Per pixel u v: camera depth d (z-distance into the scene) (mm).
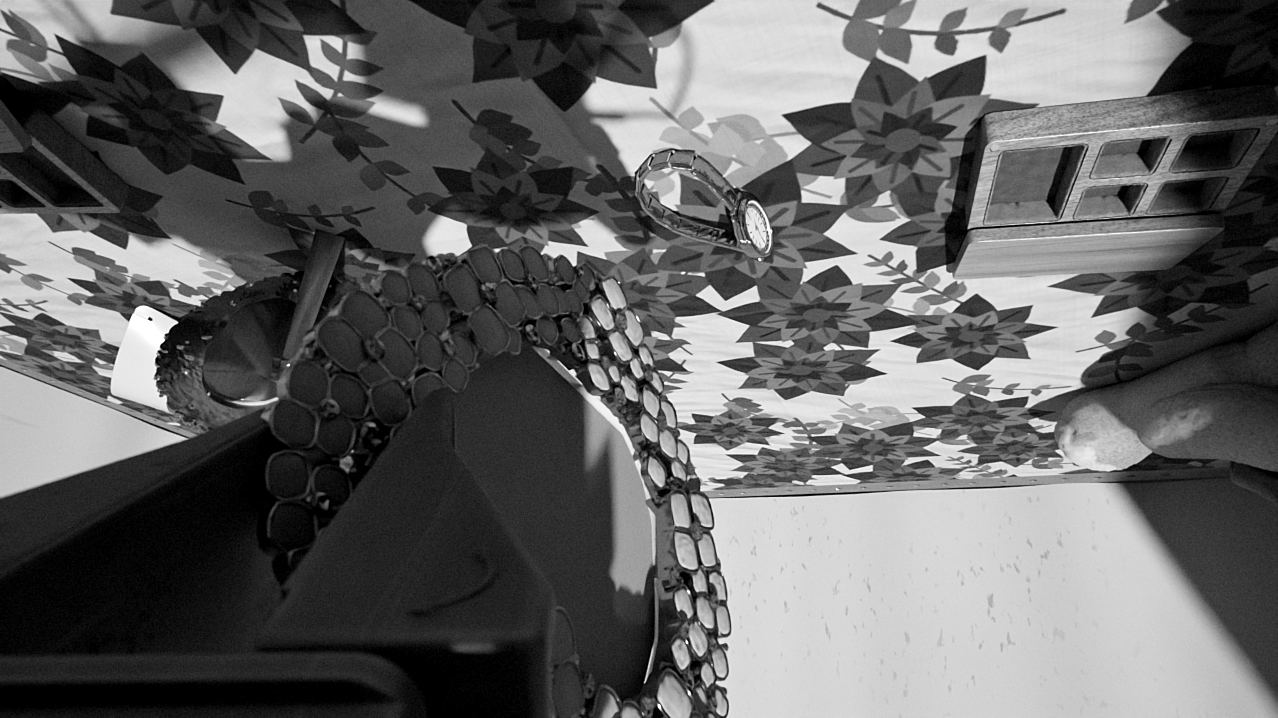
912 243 393
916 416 590
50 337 623
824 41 287
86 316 578
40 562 69
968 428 600
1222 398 400
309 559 67
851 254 407
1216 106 284
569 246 427
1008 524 705
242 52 321
